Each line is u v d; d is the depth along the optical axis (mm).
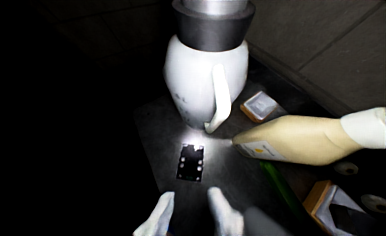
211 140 298
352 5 161
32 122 679
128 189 935
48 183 922
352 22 170
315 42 222
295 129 113
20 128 664
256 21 303
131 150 1101
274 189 222
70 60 492
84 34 495
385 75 167
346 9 168
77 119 866
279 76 313
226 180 250
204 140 297
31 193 898
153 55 786
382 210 202
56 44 425
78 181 954
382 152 204
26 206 852
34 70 493
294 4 219
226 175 256
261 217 218
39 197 886
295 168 265
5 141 577
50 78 554
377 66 170
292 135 115
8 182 702
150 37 672
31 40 417
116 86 628
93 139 1150
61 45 439
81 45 520
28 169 760
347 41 185
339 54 201
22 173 746
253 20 308
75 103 747
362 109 210
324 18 194
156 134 303
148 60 797
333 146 91
